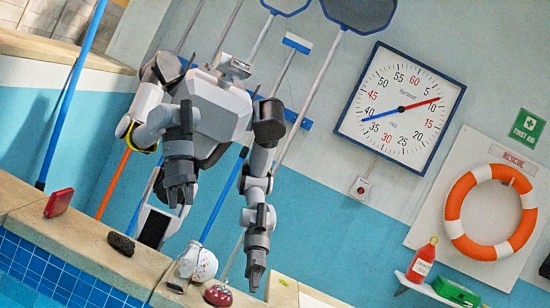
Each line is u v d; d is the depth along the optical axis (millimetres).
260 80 3303
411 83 3248
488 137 3300
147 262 1586
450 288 3176
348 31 3282
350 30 3201
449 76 3296
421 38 3282
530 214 3226
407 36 3282
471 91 3301
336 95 3307
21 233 1421
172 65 1893
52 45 2132
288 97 3309
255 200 2011
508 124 3313
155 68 1865
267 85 3305
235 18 3279
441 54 3288
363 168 3335
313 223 3358
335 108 3312
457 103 3230
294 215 3355
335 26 3280
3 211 1409
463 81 3298
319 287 3384
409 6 3270
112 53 3095
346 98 3308
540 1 3262
